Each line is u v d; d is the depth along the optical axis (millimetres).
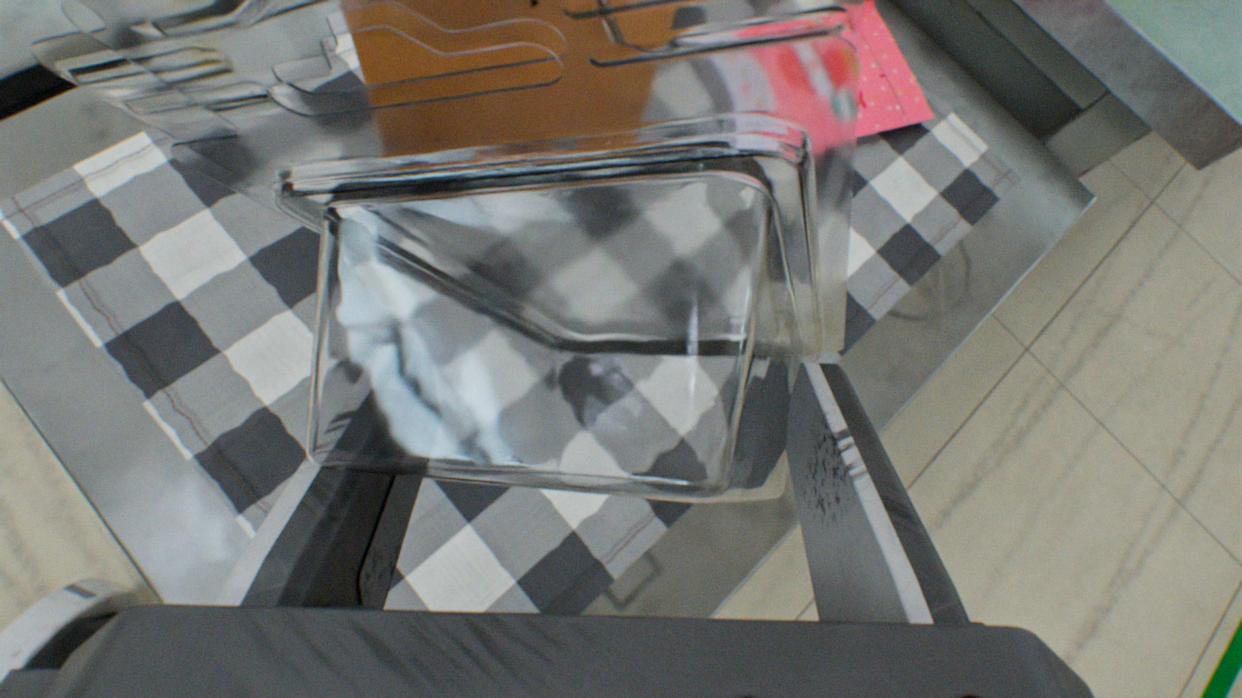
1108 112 426
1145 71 377
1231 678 1127
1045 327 1301
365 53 267
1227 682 1123
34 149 299
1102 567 1151
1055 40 404
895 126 388
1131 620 1128
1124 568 1158
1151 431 1266
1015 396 1233
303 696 53
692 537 297
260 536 78
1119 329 1333
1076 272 1362
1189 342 1357
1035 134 530
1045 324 1302
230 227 303
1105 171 1476
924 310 363
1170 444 1264
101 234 291
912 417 1177
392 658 56
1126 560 1164
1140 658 1108
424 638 58
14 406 914
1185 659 1123
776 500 311
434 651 57
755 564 299
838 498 98
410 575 270
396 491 102
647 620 60
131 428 269
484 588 273
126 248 291
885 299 359
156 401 273
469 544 278
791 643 59
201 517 263
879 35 396
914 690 56
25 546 863
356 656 56
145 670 54
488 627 59
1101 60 391
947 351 357
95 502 258
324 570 79
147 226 296
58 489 892
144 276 289
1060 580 1127
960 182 397
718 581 293
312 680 54
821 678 57
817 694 56
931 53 431
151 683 53
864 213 375
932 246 377
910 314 360
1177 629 1139
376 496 95
